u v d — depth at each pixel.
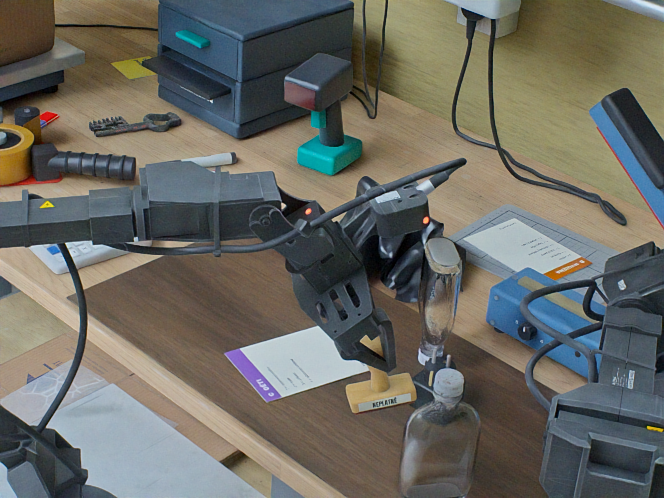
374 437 1.442
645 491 0.834
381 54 1.957
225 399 1.483
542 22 2.001
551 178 1.997
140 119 2.092
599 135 1.996
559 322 1.562
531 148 2.099
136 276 1.690
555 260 1.792
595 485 0.840
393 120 2.152
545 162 2.088
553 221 1.896
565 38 1.981
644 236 1.876
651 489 0.834
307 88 1.856
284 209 1.122
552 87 2.029
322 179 1.959
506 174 2.013
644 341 1.030
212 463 1.445
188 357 1.547
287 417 1.462
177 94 2.115
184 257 1.737
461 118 2.184
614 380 0.971
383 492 1.366
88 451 1.448
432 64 2.190
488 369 1.566
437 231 1.713
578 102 2.004
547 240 1.838
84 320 1.114
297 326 1.617
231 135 2.049
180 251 1.077
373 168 2.000
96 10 2.482
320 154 1.961
